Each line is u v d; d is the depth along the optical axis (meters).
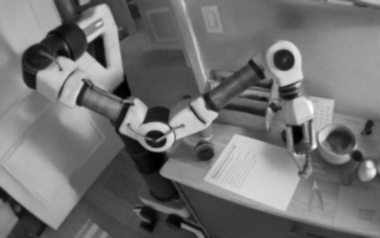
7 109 1.174
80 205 1.773
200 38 0.916
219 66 0.974
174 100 2.526
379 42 0.518
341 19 0.557
